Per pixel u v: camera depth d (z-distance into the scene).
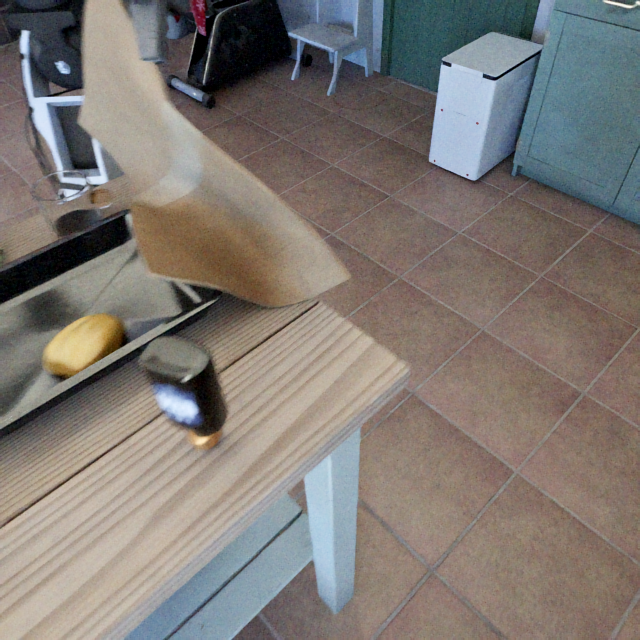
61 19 1.022
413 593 1.243
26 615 0.455
